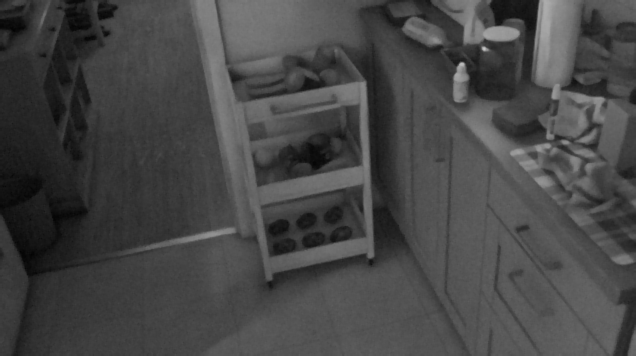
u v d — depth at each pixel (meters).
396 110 2.175
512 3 1.910
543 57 1.618
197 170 3.181
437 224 1.969
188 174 3.158
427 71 1.799
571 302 1.250
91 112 3.640
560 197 1.265
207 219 2.834
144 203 2.982
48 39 2.941
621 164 1.318
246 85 2.225
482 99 1.634
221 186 3.043
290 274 2.488
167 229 2.799
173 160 3.282
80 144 3.308
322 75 2.093
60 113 2.993
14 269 2.430
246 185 2.497
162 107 3.802
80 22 4.695
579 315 1.230
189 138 3.459
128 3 5.546
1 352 2.147
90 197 3.064
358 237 2.483
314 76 2.036
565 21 1.546
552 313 1.331
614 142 1.314
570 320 1.268
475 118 1.557
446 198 1.838
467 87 1.610
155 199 3.001
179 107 3.782
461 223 1.779
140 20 5.141
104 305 2.436
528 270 1.409
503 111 1.509
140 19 5.165
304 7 2.233
